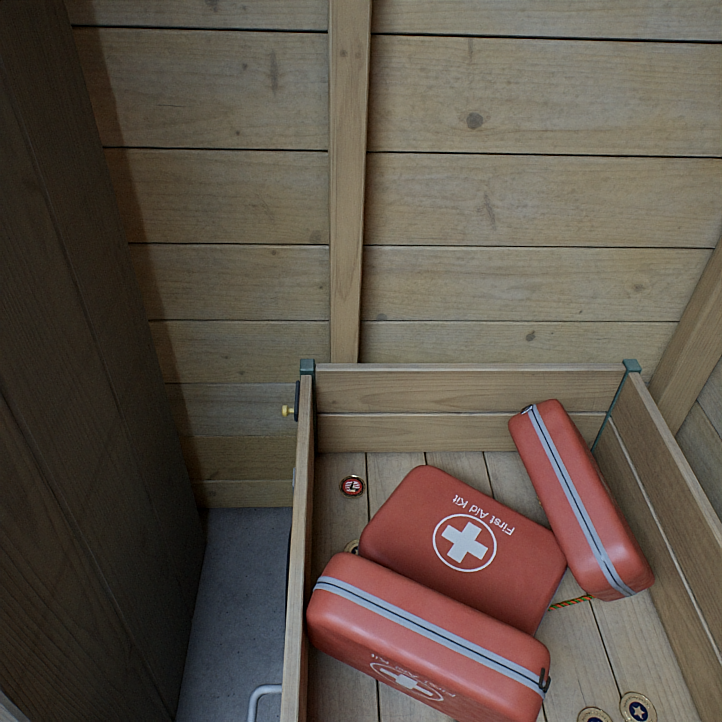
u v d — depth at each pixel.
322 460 1.018
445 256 0.896
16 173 0.497
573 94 0.746
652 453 0.846
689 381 1.026
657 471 0.833
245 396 1.077
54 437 0.564
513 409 0.969
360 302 0.863
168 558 0.954
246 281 0.912
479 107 0.752
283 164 0.792
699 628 0.737
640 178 0.824
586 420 0.994
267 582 1.180
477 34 0.698
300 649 0.595
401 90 0.735
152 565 0.870
